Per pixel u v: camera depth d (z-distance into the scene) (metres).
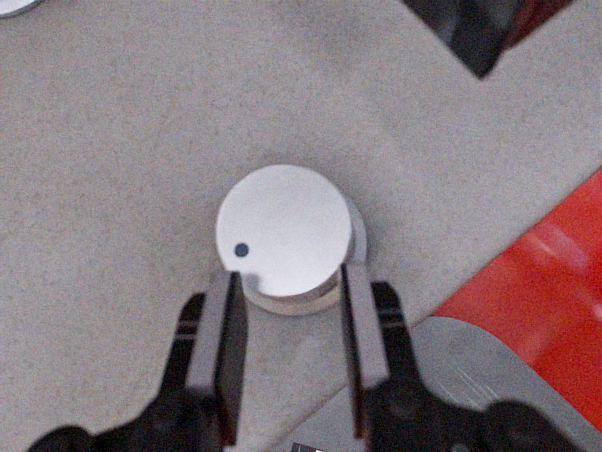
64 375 0.168
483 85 0.174
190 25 0.191
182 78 0.187
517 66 0.174
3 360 0.171
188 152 0.180
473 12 0.064
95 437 0.086
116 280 0.173
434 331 0.574
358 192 0.170
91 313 0.172
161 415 0.082
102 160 0.183
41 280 0.176
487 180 0.167
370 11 0.184
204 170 0.178
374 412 0.081
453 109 0.173
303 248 0.136
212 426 0.088
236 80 0.184
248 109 0.181
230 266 0.137
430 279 0.162
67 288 0.174
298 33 0.186
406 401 0.081
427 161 0.170
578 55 0.172
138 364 0.166
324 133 0.176
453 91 0.174
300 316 0.164
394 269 0.164
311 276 0.134
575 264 0.857
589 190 0.881
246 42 0.187
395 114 0.175
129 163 0.182
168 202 0.177
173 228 0.175
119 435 0.086
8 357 0.171
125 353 0.167
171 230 0.175
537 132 0.168
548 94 0.171
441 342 0.571
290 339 0.163
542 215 0.165
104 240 0.177
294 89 0.181
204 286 0.169
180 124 0.183
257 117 0.180
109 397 0.165
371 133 0.174
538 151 0.167
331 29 0.185
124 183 0.180
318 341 0.161
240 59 0.186
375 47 0.181
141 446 0.079
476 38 0.067
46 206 0.182
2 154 0.188
